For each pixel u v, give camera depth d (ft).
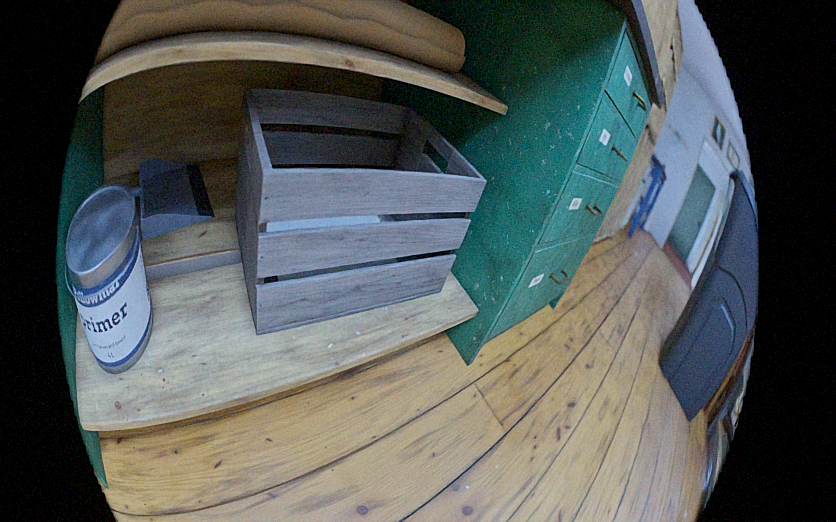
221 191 2.467
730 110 6.177
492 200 2.527
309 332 1.949
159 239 1.828
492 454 2.362
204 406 1.331
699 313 3.573
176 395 1.271
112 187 1.099
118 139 1.782
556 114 1.970
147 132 2.031
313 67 2.887
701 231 16.835
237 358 1.608
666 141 12.540
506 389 2.907
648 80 2.181
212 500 1.354
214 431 1.650
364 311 2.247
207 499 1.339
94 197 0.984
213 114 2.472
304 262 1.685
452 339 3.051
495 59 2.304
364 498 1.808
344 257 1.843
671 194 12.792
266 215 1.388
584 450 2.667
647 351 4.702
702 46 5.724
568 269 3.463
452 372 2.816
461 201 2.180
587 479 2.419
